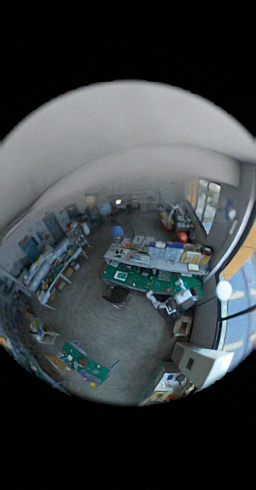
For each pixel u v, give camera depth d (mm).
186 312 1760
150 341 1405
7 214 672
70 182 268
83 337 1535
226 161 393
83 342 1404
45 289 2028
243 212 531
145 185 153
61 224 5937
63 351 707
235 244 804
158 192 5537
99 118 149
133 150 818
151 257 2000
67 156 507
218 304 880
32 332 736
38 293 1833
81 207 7539
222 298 606
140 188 153
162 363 735
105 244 4465
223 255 1048
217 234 1315
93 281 3033
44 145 163
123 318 2006
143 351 1206
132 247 2385
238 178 422
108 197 7152
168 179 146
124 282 2053
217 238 1310
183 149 602
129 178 181
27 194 806
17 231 2719
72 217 6321
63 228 6171
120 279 2127
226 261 1024
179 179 139
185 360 455
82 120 124
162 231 4497
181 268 1691
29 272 1925
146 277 2059
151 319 1875
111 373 611
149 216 5865
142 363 912
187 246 1589
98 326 1845
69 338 1423
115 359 1053
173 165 153
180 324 1321
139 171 186
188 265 1658
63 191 307
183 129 234
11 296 1675
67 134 190
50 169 582
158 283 1880
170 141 529
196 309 1609
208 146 357
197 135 247
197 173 135
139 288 1886
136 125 272
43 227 4442
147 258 1835
